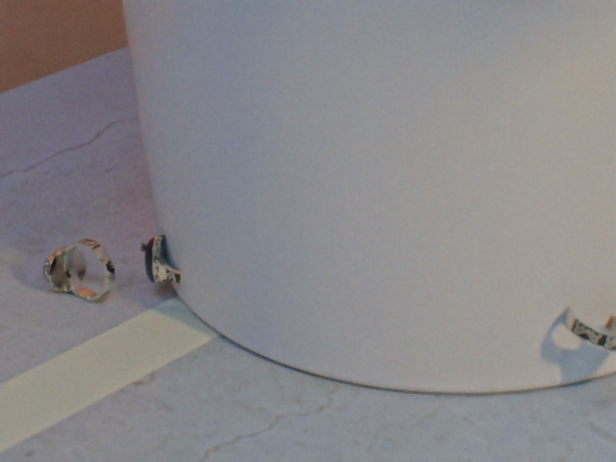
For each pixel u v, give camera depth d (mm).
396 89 510
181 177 582
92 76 814
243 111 540
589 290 545
